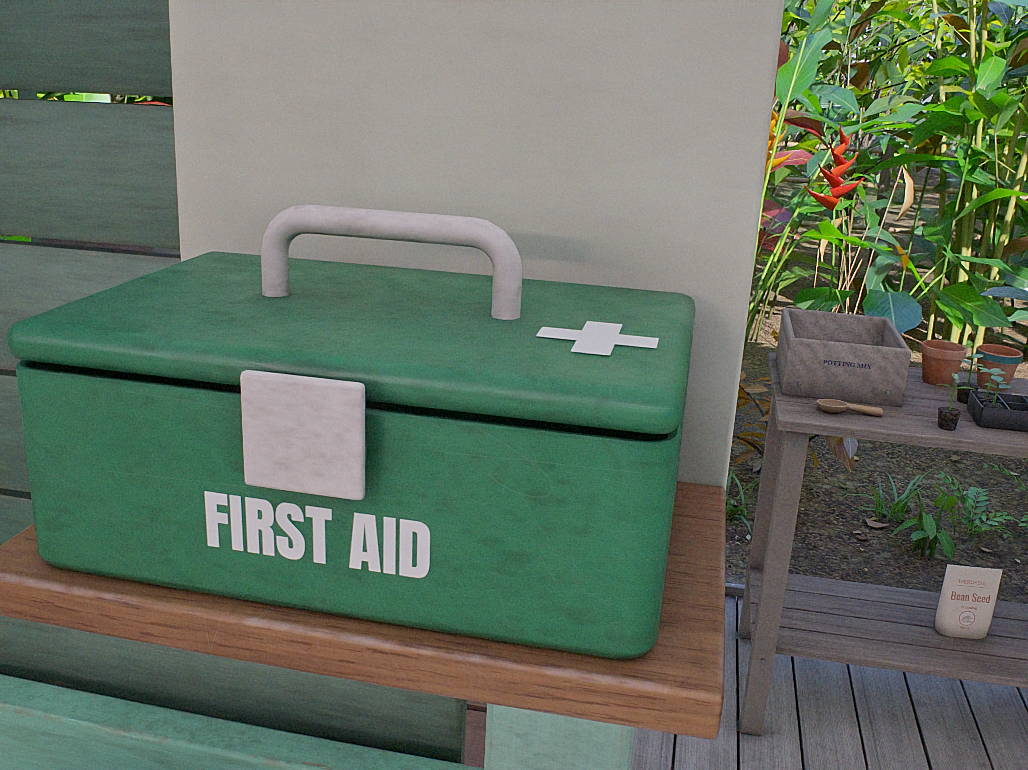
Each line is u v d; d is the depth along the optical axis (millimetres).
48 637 768
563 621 345
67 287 669
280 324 372
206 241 520
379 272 467
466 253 493
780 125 5309
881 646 2281
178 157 509
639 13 443
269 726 749
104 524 373
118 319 368
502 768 607
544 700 347
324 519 351
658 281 478
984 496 3867
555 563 339
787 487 2093
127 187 637
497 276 391
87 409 359
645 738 2269
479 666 348
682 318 413
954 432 2001
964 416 2101
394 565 351
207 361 343
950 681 2531
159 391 350
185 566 371
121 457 362
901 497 3949
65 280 668
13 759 732
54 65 622
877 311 4544
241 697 746
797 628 2345
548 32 453
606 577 336
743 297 472
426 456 336
